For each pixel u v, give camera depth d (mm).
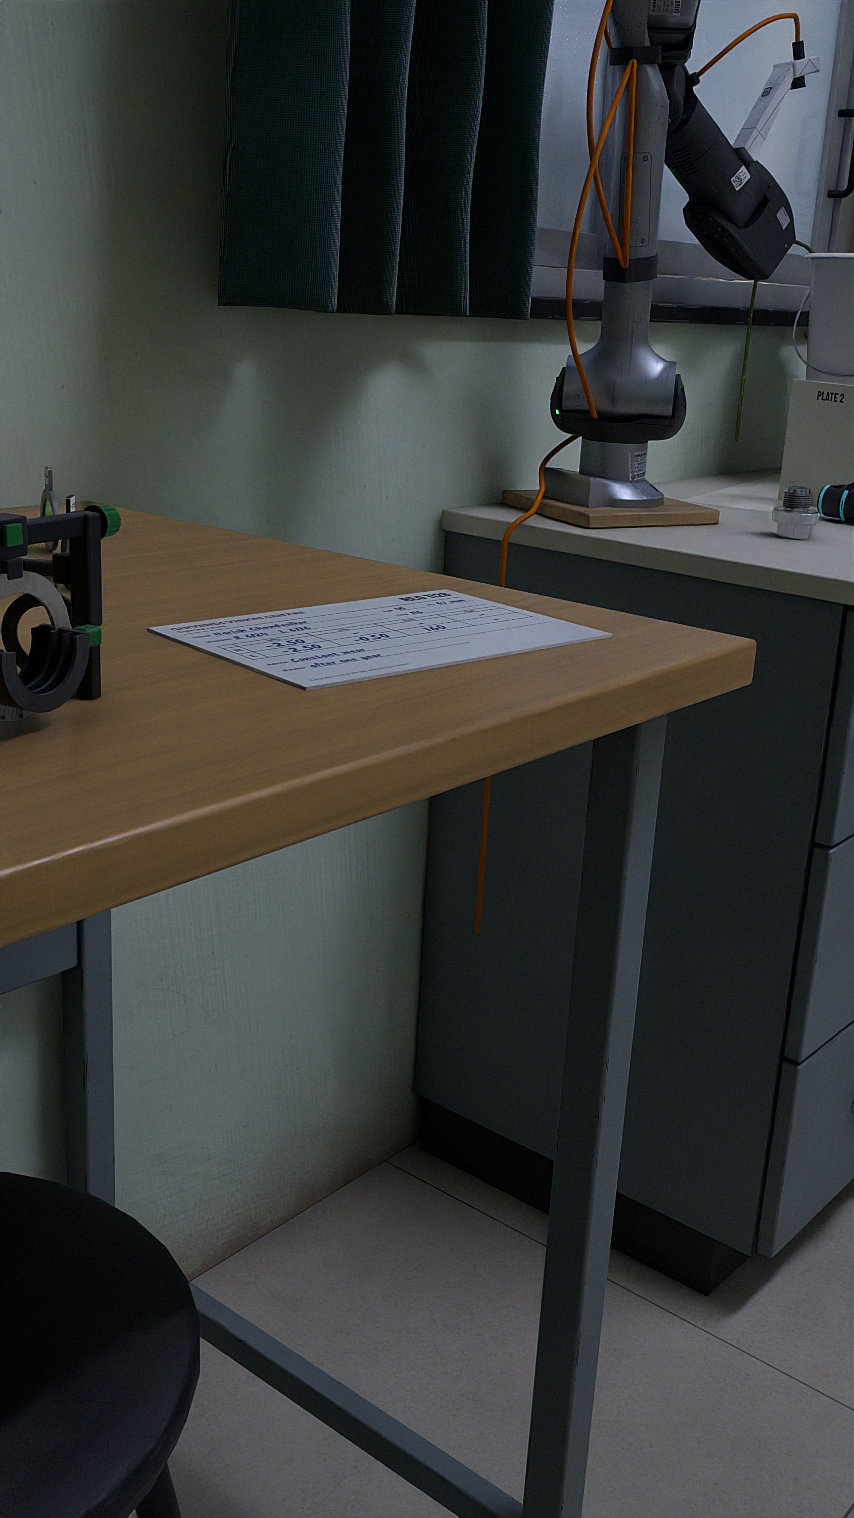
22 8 974
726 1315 1414
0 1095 1181
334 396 1286
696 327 1724
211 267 1147
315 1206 1544
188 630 717
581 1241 882
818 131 1937
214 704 603
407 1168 1619
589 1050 847
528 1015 1505
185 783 508
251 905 1360
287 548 956
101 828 464
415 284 1139
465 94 1085
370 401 1323
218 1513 1157
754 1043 1337
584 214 1638
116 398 1107
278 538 1274
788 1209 1382
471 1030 1561
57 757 528
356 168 1061
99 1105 1210
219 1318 1157
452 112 1091
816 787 1245
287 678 642
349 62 1042
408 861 1534
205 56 1096
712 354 1767
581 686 662
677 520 1407
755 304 1878
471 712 612
